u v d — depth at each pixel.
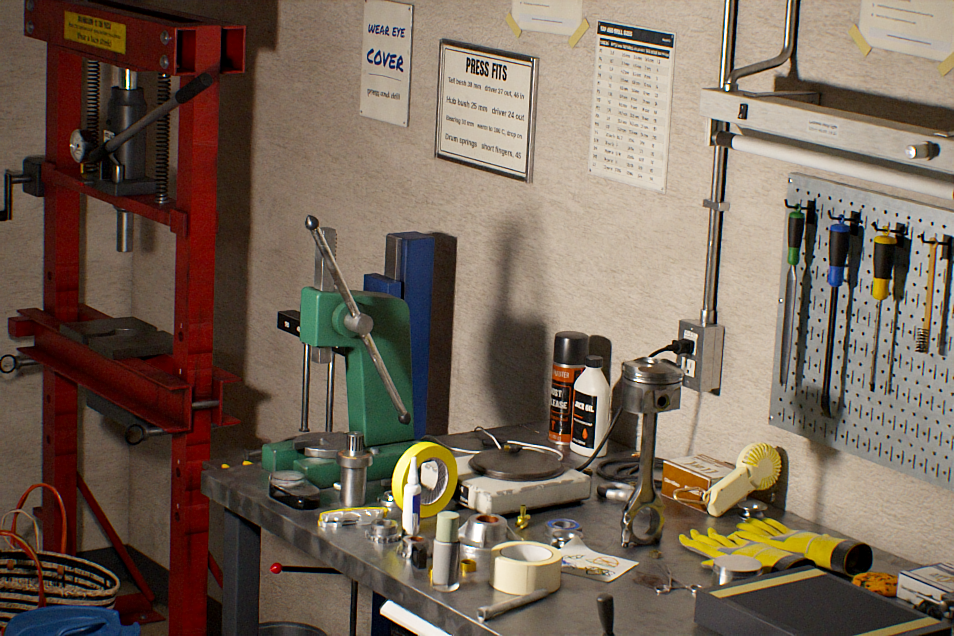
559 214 4.314
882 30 3.587
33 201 5.581
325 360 3.864
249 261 5.289
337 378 5.016
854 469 3.726
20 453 5.701
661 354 4.105
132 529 5.912
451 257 4.618
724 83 3.687
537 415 4.426
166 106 4.651
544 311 4.379
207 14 5.353
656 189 4.073
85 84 5.600
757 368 3.899
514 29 4.376
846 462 3.740
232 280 5.362
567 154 4.278
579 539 3.582
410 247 4.450
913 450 3.587
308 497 3.718
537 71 4.325
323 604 5.151
